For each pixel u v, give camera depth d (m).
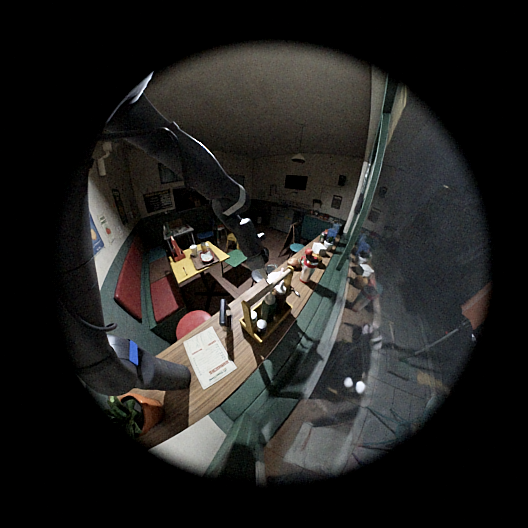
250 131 1.583
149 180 1.583
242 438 0.065
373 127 0.309
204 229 3.785
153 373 0.110
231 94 0.516
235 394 0.220
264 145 2.370
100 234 0.325
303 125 1.197
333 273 0.795
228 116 0.989
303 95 0.524
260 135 1.776
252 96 0.593
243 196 0.231
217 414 0.138
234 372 0.281
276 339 0.405
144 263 1.331
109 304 0.291
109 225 0.462
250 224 0.298
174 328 0.886
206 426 0.079
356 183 2.186
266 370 0.302
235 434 0.070
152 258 1.426
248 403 0.202
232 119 1.093
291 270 0.393
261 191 4.346
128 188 1.052
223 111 0.837
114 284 0.410
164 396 0.139
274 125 1.335
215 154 2.581
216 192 0.178
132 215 1.134
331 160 2.264
